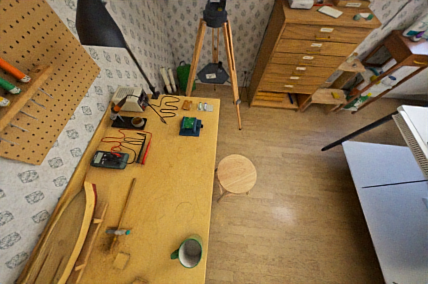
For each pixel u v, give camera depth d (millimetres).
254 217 1223
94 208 509
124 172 613
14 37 369
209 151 661
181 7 1195
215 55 1217
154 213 546
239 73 1729
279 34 987
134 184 592
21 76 367
